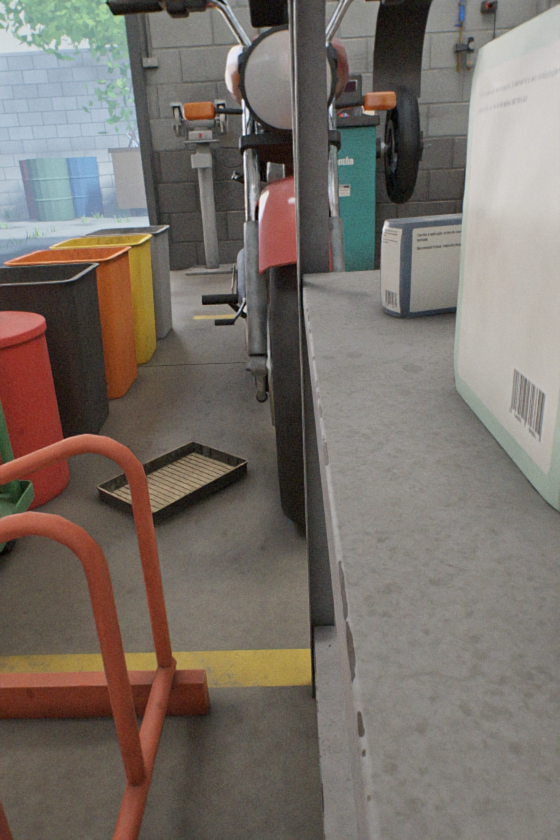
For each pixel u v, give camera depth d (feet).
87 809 2.344
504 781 0.387
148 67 13.153
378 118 11.392
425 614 0.530
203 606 3.391
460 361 0.983
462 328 0.965
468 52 12.818
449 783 0.387
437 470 0.770
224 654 3.050
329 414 0.955
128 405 6.325
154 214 13.960
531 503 0.688
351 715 0.472
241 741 2.588
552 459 0.660
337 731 2.226
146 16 12.752
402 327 1.415
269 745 2.564
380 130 13.576
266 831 2.235
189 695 2.676
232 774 2.450
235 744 2.576
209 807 2.329
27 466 2.272
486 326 0.847
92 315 5.495
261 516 4.223
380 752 0.410
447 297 1.498
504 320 0.777
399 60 12.542
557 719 0.427
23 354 4.144
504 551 0.608
